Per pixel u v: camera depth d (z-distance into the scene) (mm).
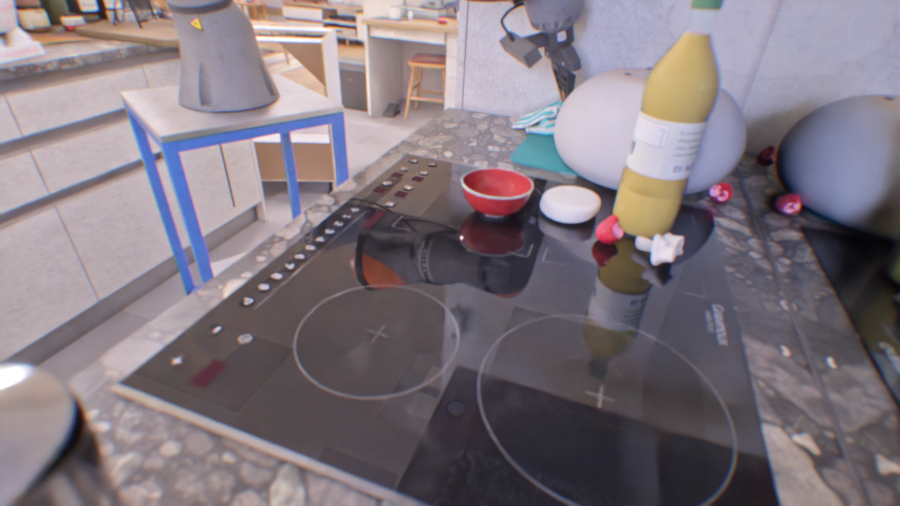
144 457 341
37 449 164
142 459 340
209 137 1046
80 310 1597
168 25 1799
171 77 1726
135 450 346
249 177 2222
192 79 1114
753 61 876
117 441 351
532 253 590
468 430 369
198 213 1983
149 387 390
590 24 937
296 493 324
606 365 434
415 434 364
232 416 370
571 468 346
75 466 168
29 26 1648
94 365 411
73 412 180
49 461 162
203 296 496
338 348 437
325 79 2318
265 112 1146
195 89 1118
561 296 519
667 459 355
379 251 578
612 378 421
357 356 430
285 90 1320
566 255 589
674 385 418
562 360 437
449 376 415
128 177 1655
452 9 3923
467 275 544
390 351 437
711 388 417
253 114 1129
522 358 437
